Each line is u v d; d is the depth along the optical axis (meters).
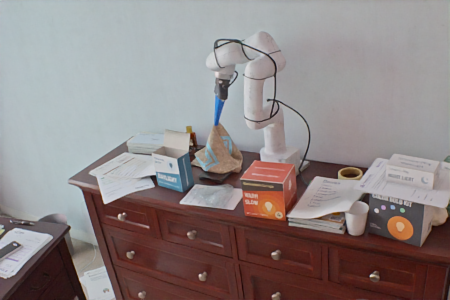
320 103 1.951
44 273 1.962
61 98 2.759
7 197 3.631
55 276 2.041
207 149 2.067
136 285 2.380
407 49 1.672
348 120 1.920
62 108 2.793
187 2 2.053
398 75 1.733
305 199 1.721
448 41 1.582
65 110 2.787
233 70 1.972
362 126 1.900
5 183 3.551
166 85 2.317
